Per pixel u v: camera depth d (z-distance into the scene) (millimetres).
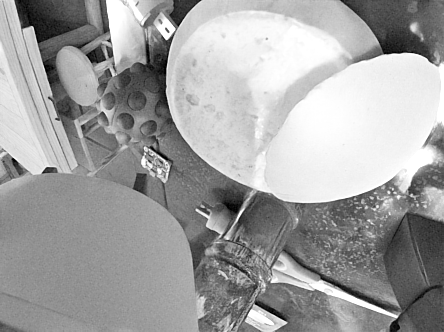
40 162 1200
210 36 121
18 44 799
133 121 189
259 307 404
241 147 156
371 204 194
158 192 349
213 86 139
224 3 110
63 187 62
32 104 948
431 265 149
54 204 55
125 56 233
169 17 171
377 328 289
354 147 108
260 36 112
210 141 163
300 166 120
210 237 351
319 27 98
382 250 214
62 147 1182
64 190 61
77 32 1336
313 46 105
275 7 101
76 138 1519
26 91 901
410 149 117
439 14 103
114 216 60
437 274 144
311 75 113
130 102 181
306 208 232
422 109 103
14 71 822
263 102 132
